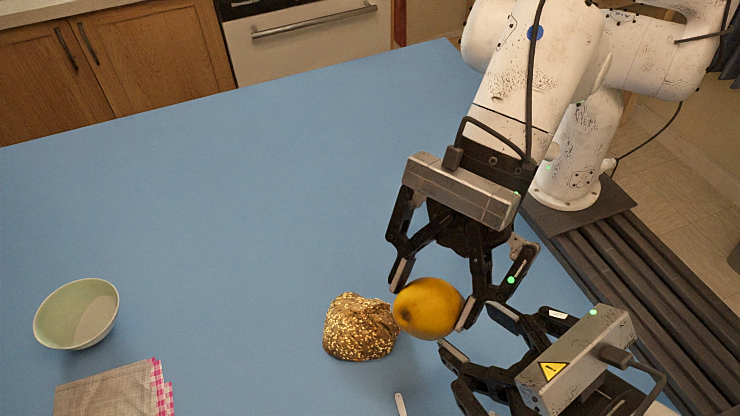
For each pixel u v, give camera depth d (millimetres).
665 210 2047
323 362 741
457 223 462
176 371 739
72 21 1499
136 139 1087
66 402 705
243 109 1145
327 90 1183
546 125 414
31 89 1594
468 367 433
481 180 395
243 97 1175
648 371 311
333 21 1796
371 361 740
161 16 1593
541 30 394
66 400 708
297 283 833
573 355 336
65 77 1608
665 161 2232
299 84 1202
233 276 846
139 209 952
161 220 932
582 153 781
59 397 713
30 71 1556
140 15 1561
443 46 1292
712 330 726
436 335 476
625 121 2377
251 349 758
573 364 331
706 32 604
